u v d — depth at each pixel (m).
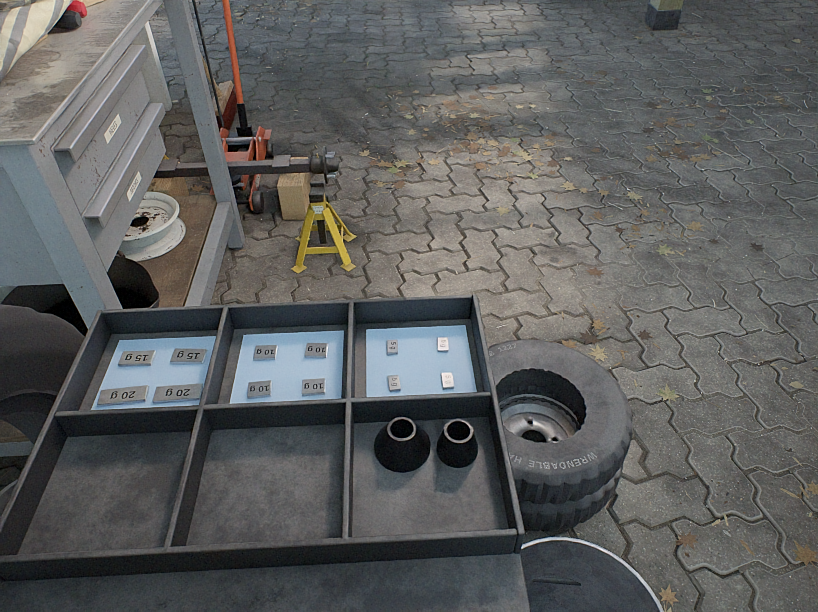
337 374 0.624
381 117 2.820
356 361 0.638
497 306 1.873
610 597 1.068
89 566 0.462
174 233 1.792
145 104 1.289
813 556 1.291
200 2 4.101
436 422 0.580
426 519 0.508
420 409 0.569
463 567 0.478
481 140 2.642
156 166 1.336
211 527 0.505
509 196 2.321
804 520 1.352
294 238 2.144
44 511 0.517
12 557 0.453
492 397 0.559
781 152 2.544
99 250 1.055
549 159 2.522
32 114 0.862
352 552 0.468
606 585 1.064
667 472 1.450
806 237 2.113
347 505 0.481
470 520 0.507
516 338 1.780
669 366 1.692
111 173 1.104
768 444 1.498
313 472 0.542
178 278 1.678
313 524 0.506
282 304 0.654
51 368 0.669
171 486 0.533
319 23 3.767
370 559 0.478
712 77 3.106
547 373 1.511
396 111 2.863
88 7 1.210
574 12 3.862
